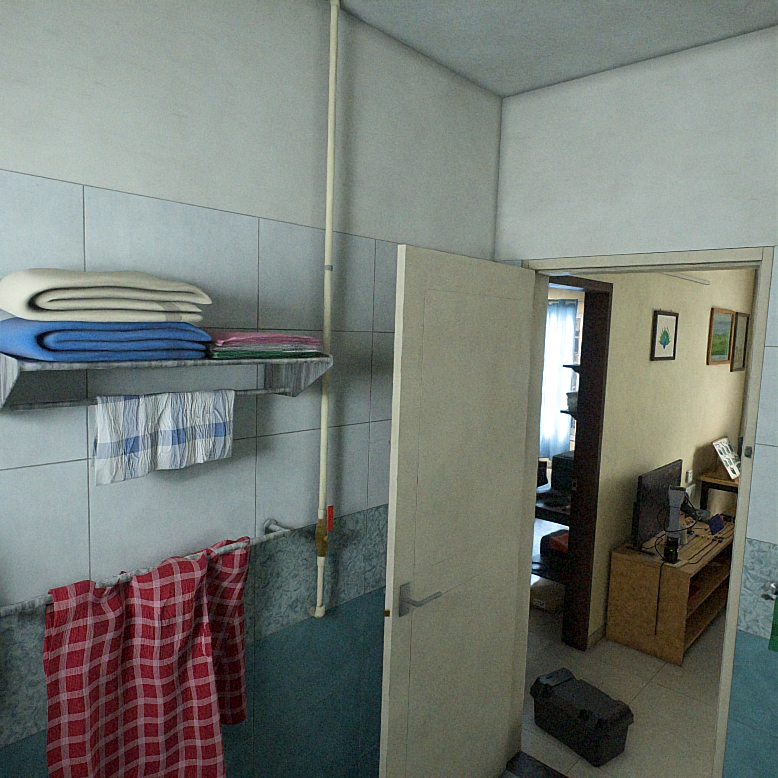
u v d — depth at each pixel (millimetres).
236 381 1628
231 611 1602
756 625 1893
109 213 1346
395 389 1802
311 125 1734
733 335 5272
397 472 1817
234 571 1575
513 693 2591
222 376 1595
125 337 1134
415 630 1961
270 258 1670
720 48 1881
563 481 4379
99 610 1334
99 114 1315
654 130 2026
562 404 7992
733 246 1885
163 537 1515
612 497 3629
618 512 3721
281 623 1824
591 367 3416
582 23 1806
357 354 1950
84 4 1273
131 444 1328
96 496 1384
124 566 1448
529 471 2509
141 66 1370
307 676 1923
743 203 1861
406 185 2049
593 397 3417
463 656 2205
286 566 1817
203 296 1250
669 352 4093
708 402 4915
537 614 3986
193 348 1247
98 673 1338
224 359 1307
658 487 3764
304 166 1730
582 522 3501
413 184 2074
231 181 1564
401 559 1872
